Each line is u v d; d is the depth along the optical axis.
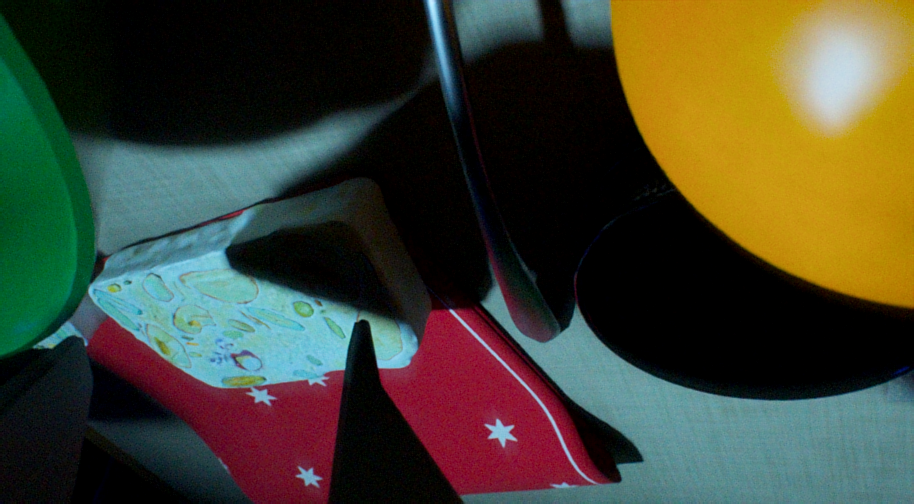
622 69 0.101
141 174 0.209
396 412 0.147
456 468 0.279
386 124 0.180
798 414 0.236
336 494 0.127
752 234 0.093
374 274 0.191
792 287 0.161
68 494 0.176
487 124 0.174
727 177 0.088
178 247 0.216
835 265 0.088
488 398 0.258
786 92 0.077
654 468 0.277
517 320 0.215
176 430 0.326
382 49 0.165
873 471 0.252
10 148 0.171
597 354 0.232
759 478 0.268
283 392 0.281
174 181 0.209
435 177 0.190
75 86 0.110
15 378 0.167
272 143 0.191
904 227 0.079
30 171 0.168
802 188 0.081
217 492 0.369
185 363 0.237
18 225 0.165
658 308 0.175
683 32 0.084
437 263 0.214
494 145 0.179
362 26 0.161
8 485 0.157
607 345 0.189
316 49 0.168
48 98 0.101
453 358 0.245
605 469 0.270
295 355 0.220
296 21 0.164
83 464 1.750
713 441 0.256
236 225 0.206
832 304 0.163
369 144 0.186
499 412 0.261
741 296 0.166
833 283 0.094
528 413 0.258
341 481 0.129
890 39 0.069
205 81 0.180
